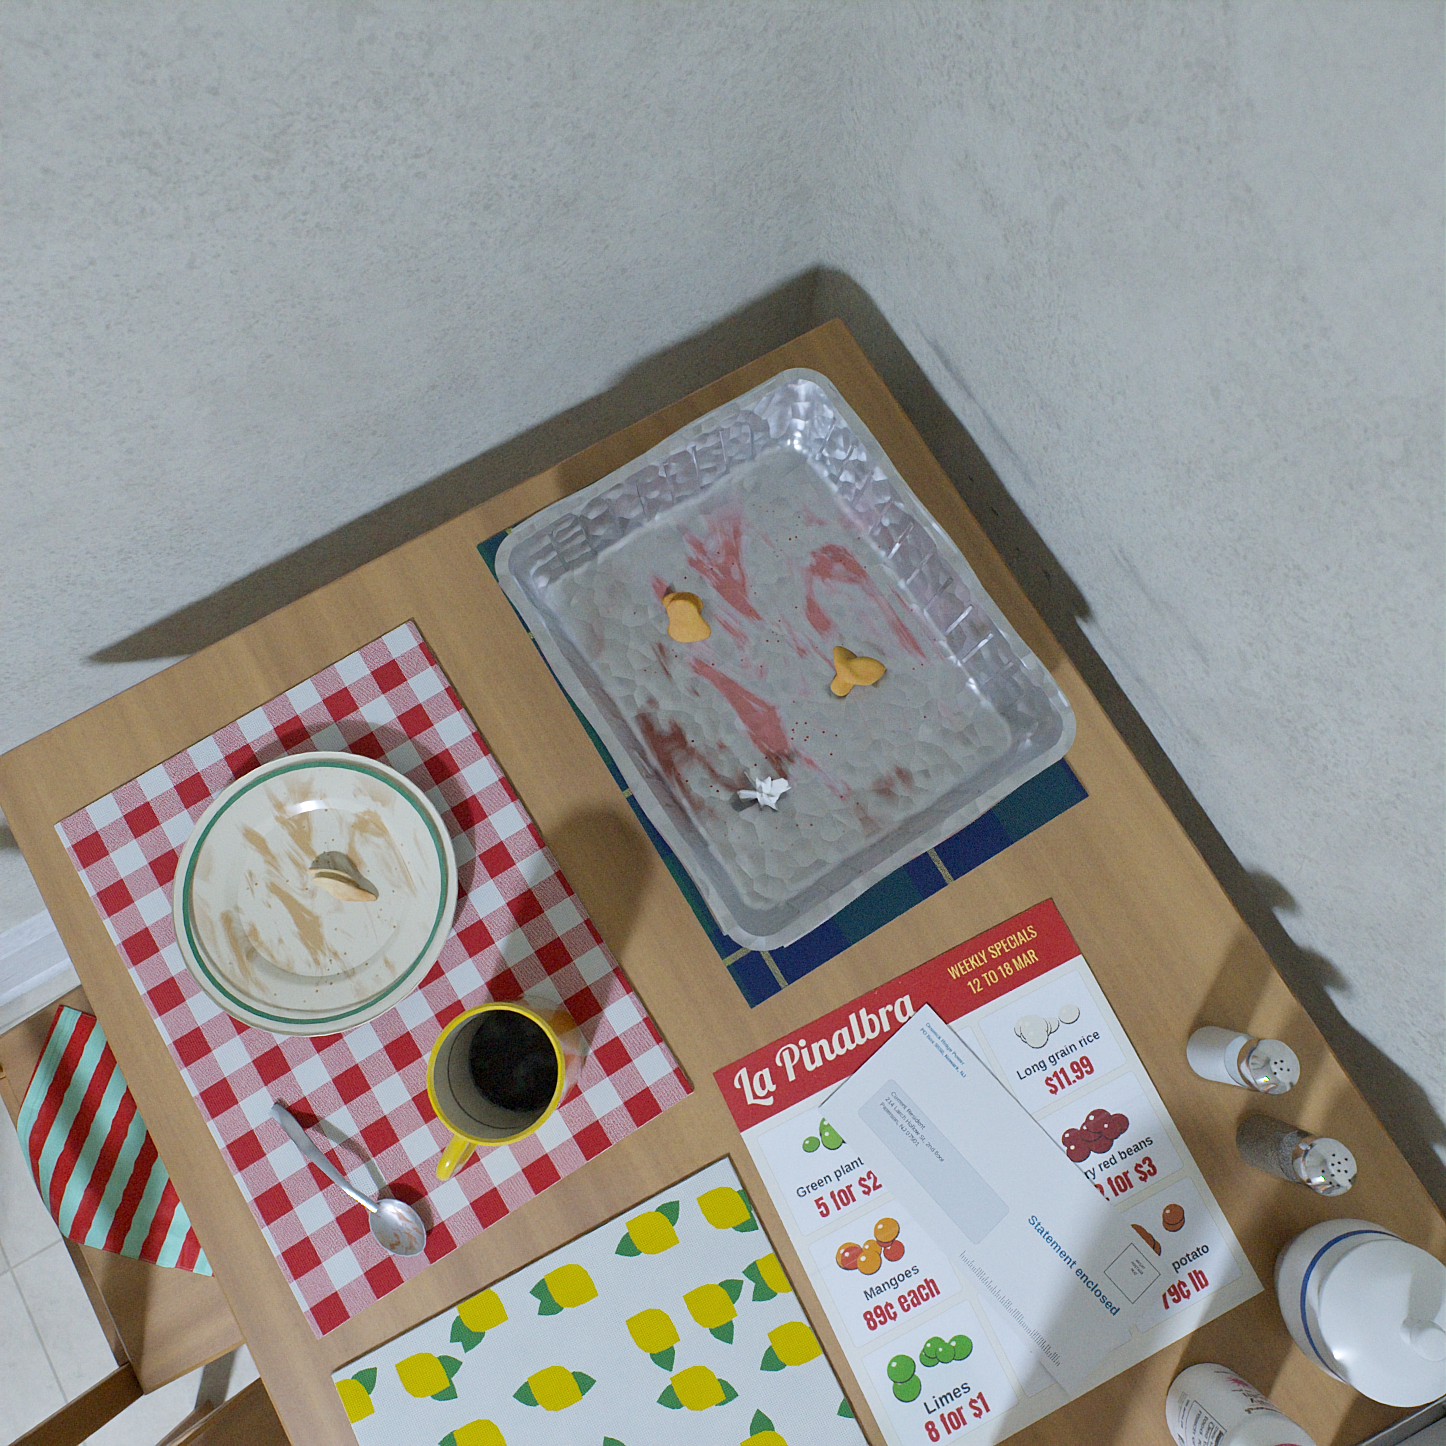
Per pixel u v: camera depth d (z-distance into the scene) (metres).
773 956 0.681
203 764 0.701
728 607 0.725
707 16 0.563
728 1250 0.645
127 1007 0.672
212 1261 0.642
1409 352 0.402
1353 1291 0.575
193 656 0.719
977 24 0.527
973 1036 0.675
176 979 0.673
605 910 0.688
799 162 0.718
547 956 0.679
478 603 0.730
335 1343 0.634
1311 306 0.432
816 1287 0.643
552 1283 0.640
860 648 0.721
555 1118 0.659
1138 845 0.702
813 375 0.694
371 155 0.528
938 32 0.558
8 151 0.432
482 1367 0.630
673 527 0.737
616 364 0.824
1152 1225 0.653
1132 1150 0.662
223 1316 0.910
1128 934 0.690
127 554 0.711
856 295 0.815
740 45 0.594
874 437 0.686
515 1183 0.651
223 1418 0.894
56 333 0.524
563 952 0.680
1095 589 0.715
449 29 0.489
